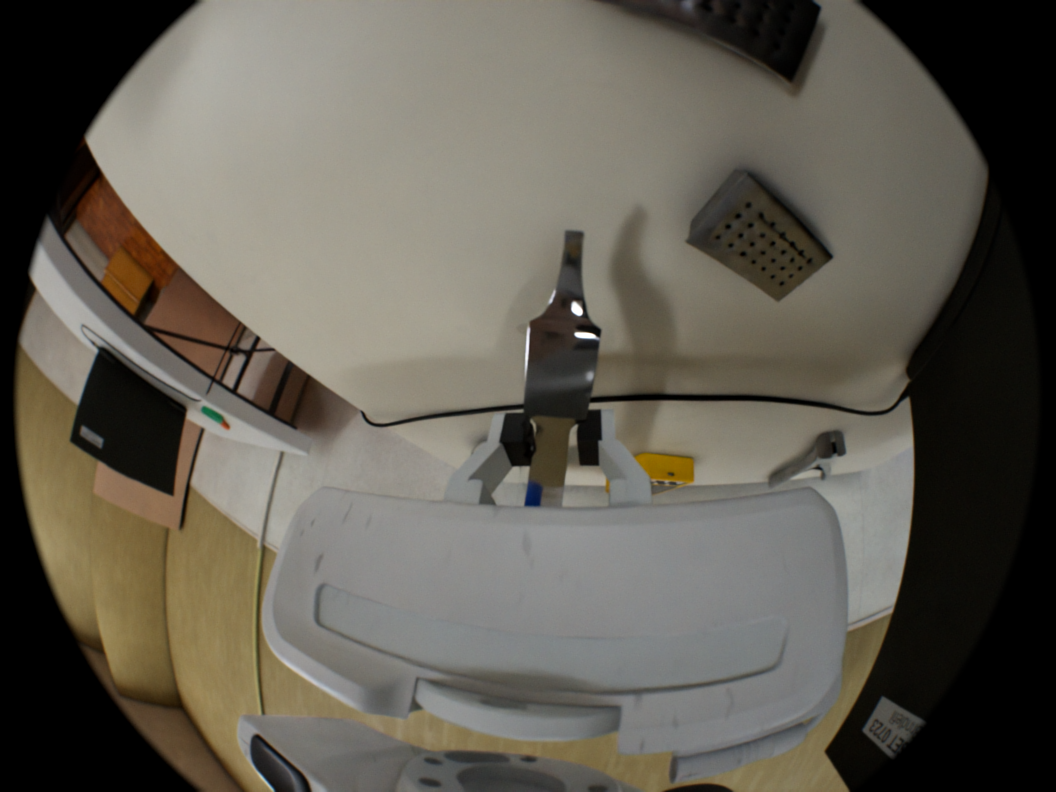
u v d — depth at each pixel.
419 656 0.066
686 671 0.053
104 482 0.461
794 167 0.057
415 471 0.653
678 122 0.059
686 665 0.054
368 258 0.119
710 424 0.235
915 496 0.078
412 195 0.092
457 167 0.082
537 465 0.142
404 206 0.096
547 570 0.078
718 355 0.153
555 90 0.058
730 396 0.187
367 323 0.163
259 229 0.098
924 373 0.083
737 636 0.055
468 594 0.077
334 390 0.260
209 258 0.108
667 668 0.055
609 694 0.052
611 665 0.059
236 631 0.581
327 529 0.097
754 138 0.055
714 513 0.078
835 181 0.053
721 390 0.185
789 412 0.199
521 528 0.088
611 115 0.062
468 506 0.098
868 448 0.254
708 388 0.185
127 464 0.289
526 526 0.089
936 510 0.054
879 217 0.053
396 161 0.079
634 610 0.066
